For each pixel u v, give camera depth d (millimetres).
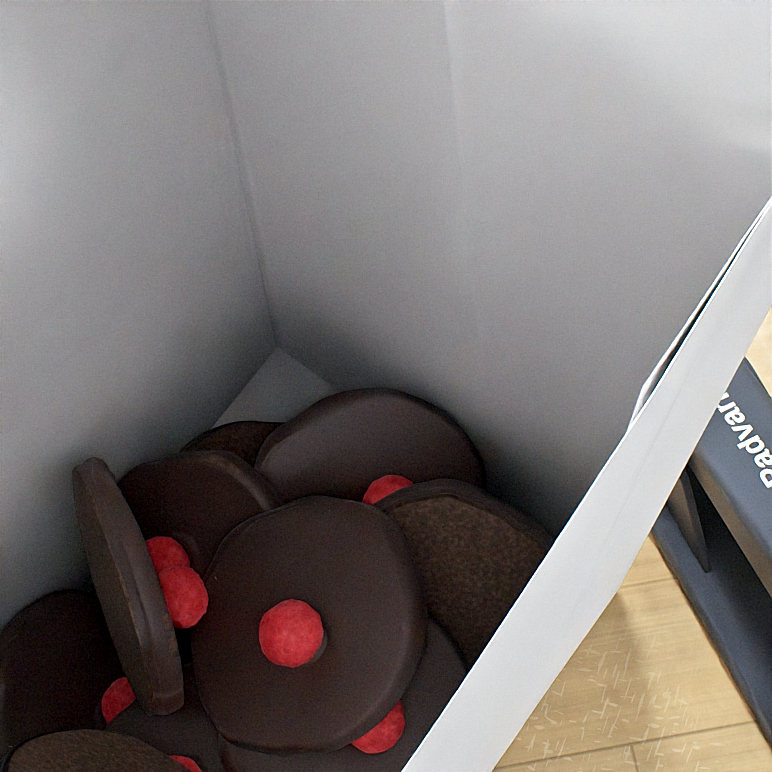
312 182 336
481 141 234
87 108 272
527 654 206
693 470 420
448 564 388
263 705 369
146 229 332
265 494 397
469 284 309
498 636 119
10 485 358
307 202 350
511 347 338
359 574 370
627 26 189
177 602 376
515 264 284
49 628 410
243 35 290
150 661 353
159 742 392
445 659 382
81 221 300
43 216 283
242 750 380
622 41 193
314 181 335
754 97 196
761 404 414
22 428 344
